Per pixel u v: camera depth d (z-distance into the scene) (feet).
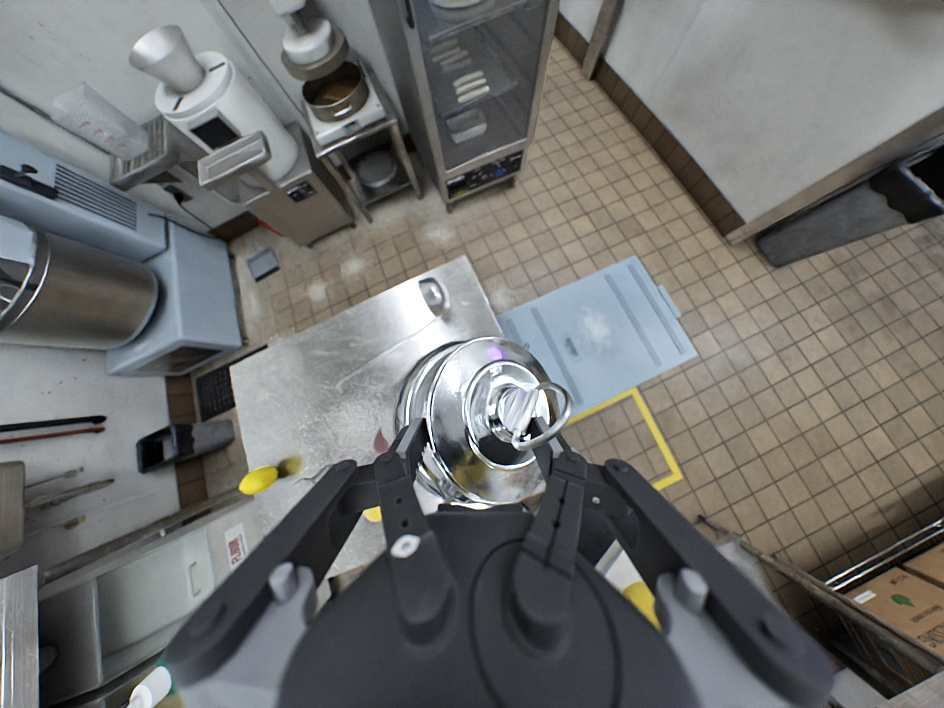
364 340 1.771
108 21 2.477
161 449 3.942
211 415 4.734
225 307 4.689
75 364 3.478
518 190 5.141
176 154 3.196
